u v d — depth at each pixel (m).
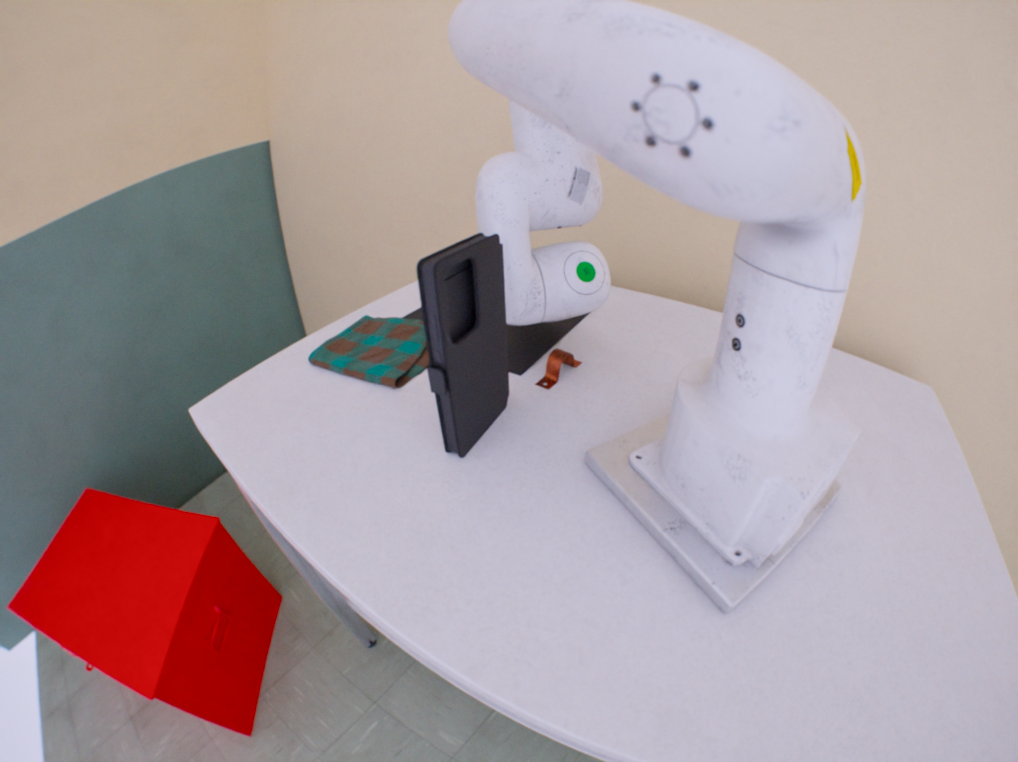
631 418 0.380
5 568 0.437
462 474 0.329
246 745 0.504
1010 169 0.187
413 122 0.775
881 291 0.433
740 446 0.214
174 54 0.614
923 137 0.267
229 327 1.222
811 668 0.152
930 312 0.379
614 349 0.490
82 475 0.744
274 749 0.519
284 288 1.386
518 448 0.353
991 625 0.105
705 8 0.366
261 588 0.825
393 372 0.442
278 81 0.925
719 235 0.574
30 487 0.551
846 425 0.217
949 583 0.151
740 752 0.121
